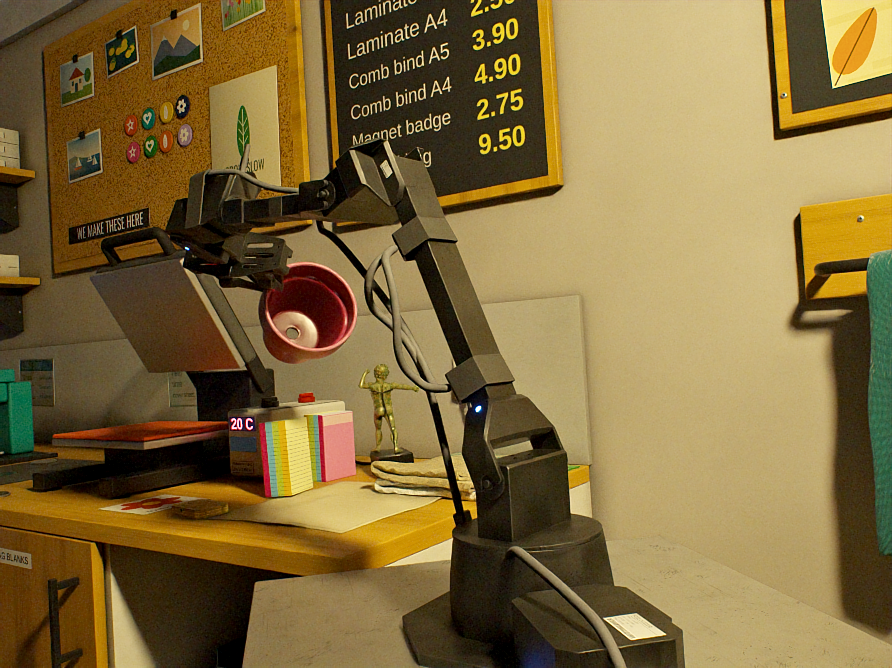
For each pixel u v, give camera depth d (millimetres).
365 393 1657
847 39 1114
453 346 657
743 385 1225
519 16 1421
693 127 1264
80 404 2297
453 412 1526
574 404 1376
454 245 701
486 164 1467
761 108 1204
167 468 1383
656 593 702
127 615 1144
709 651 567
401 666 574
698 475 1268
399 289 1620
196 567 1247
